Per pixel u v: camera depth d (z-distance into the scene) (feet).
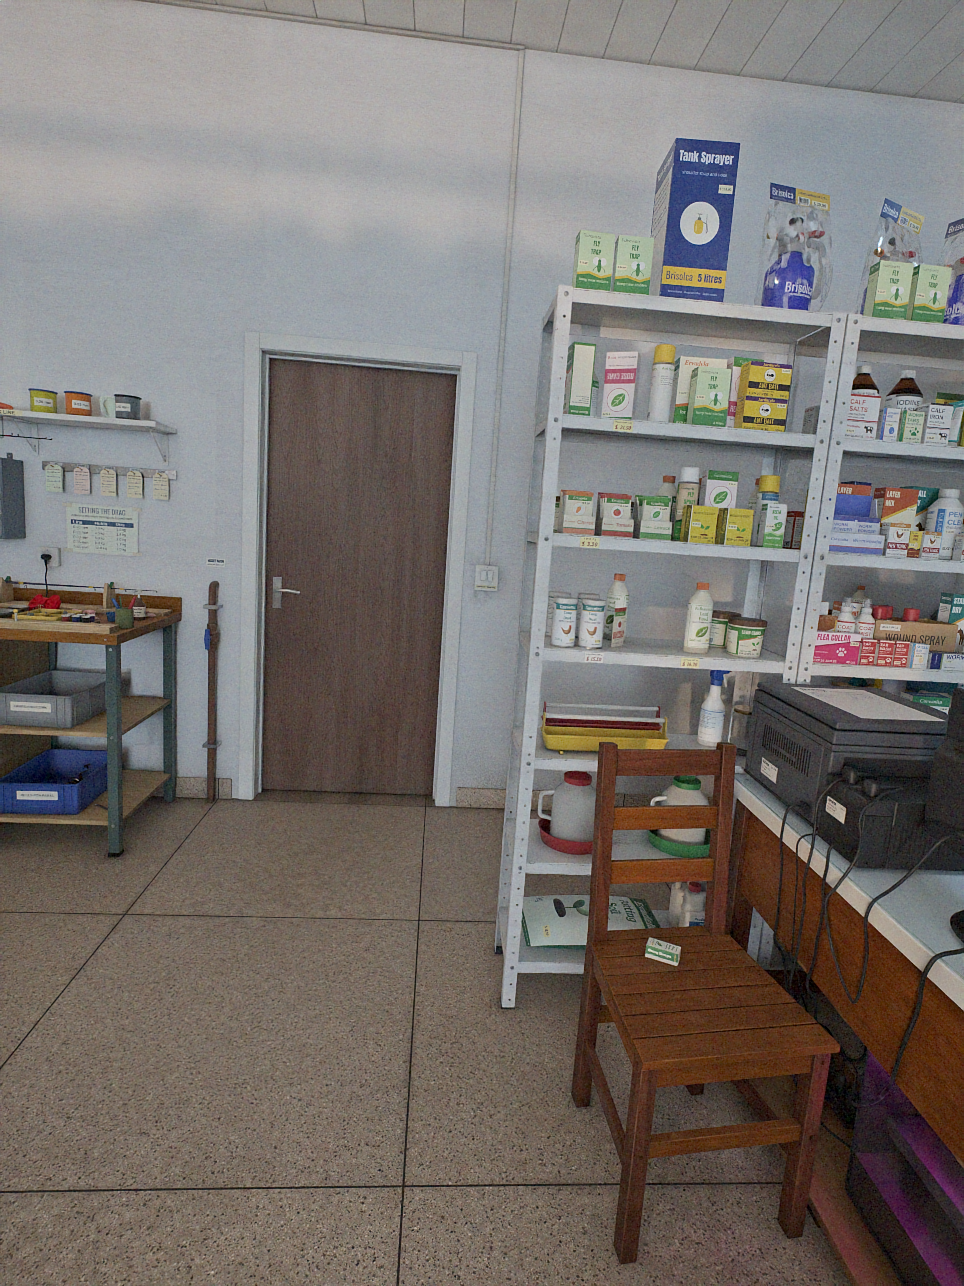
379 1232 4.558
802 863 5.192
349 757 11.548
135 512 10.330
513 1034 6.402
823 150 10.262
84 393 9.516
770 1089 5.763
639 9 8.884
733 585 11.205
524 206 10.079
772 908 5.596
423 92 9.749
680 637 11.277
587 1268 4.428
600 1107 5.662
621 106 9.966
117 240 9.758
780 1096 5.698
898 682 10.213
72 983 6.674
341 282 10.058
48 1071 5.645
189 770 11.024
